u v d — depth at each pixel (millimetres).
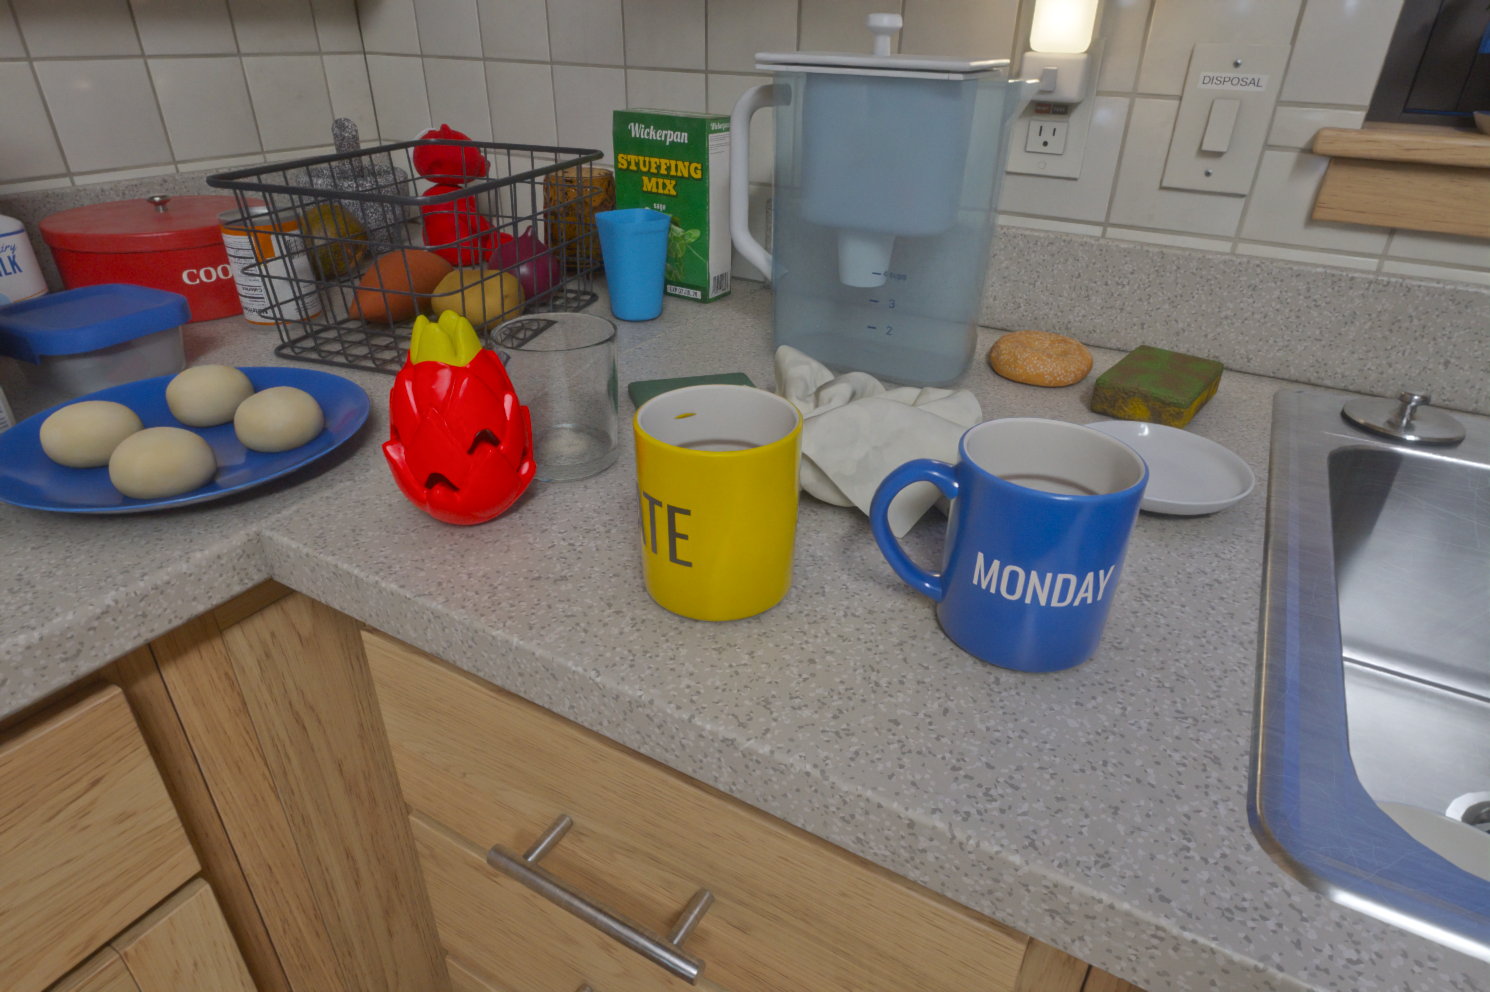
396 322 836
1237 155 711
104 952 508
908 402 606
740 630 426
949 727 370
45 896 462
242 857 591
